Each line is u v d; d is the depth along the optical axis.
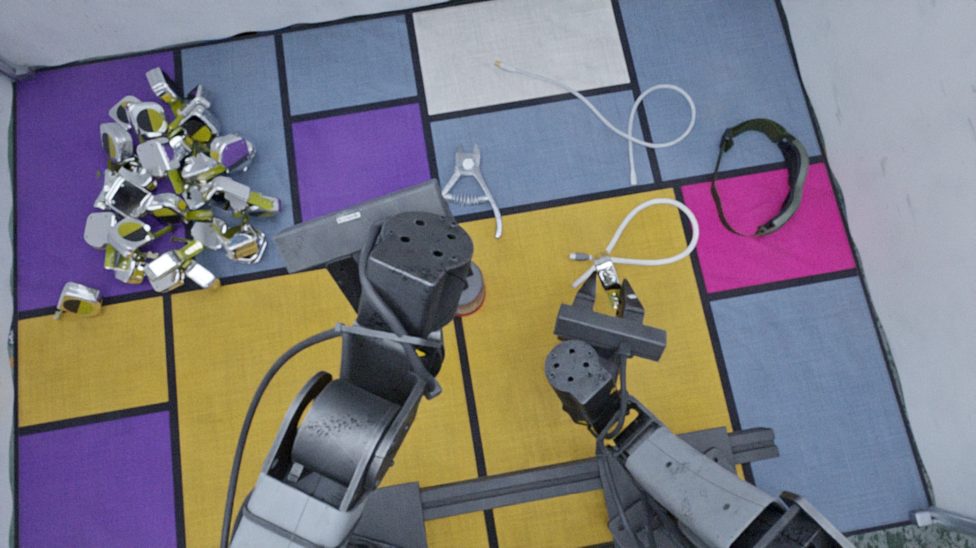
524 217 0.911
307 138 0.941
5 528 0.817
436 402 0.855
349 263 0.457
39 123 0.950
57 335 0.879
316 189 0.923
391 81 0.960
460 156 0.914
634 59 0.964
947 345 0.755
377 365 0.376
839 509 0.820
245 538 0.327
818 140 0.932
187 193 0.898
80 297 0.835
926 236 0.756
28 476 0.838
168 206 0.853
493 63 0.965
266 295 0.889
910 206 0.770
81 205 0.921
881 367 0.859
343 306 0.885
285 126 0.945
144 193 0.871
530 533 0.817
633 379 0.859
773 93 0.950
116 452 0.844
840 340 0.868
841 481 0.828
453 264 0.344
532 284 0.889
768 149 0.930
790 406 0.849
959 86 0.665
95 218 0.863
